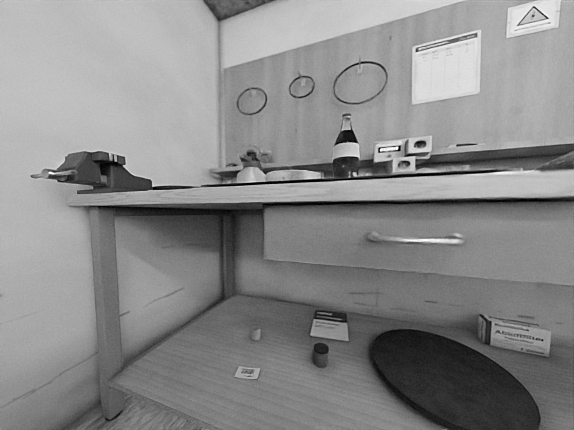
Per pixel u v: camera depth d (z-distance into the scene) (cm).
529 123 72.3
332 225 33.3
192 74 96.7
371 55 87.7
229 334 78.2
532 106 71.8
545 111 70.7
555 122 70.1
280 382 56.1
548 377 57.9
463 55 77.1
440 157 74.8
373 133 89.3
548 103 70.4
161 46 81.3
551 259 24.7
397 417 46.6
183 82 91.9
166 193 41.1
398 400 50.8
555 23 68.5
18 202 47.8
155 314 81.4
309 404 49.7
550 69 69.7
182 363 63.2
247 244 116.4
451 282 84.6
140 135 74.2
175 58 87.6
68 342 56.7
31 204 49.7
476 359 61.6
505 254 26.1
